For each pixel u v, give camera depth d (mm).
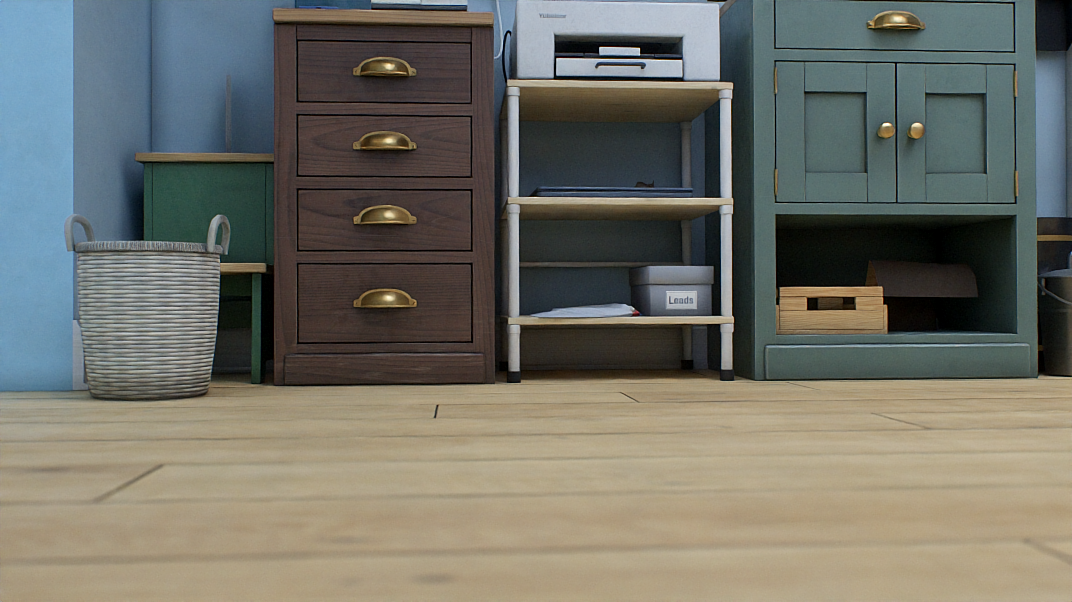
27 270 1867
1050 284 2143
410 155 1983
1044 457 1022
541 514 752
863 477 908
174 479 911
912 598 535
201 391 1739
